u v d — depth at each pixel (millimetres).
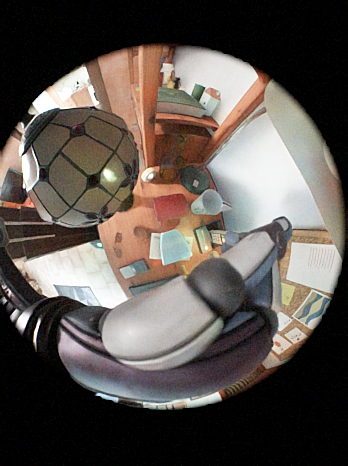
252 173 164
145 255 312
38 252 122
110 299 961
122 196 107
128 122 473
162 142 228
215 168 316
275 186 106
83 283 886
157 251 305
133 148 82
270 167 99
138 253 308
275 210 125
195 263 341
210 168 347
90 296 894
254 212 204
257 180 157
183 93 95
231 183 267
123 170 79
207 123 148
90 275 917
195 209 292
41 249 143
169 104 99
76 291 841
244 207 242
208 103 96
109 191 78
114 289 977
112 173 67
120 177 80
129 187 110
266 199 147
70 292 806
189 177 307
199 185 313
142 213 308
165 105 102
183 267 316
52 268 738
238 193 251
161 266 321
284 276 85
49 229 216
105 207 87
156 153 282
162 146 249
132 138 78
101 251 955
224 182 301
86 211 68
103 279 953
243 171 193
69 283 822
